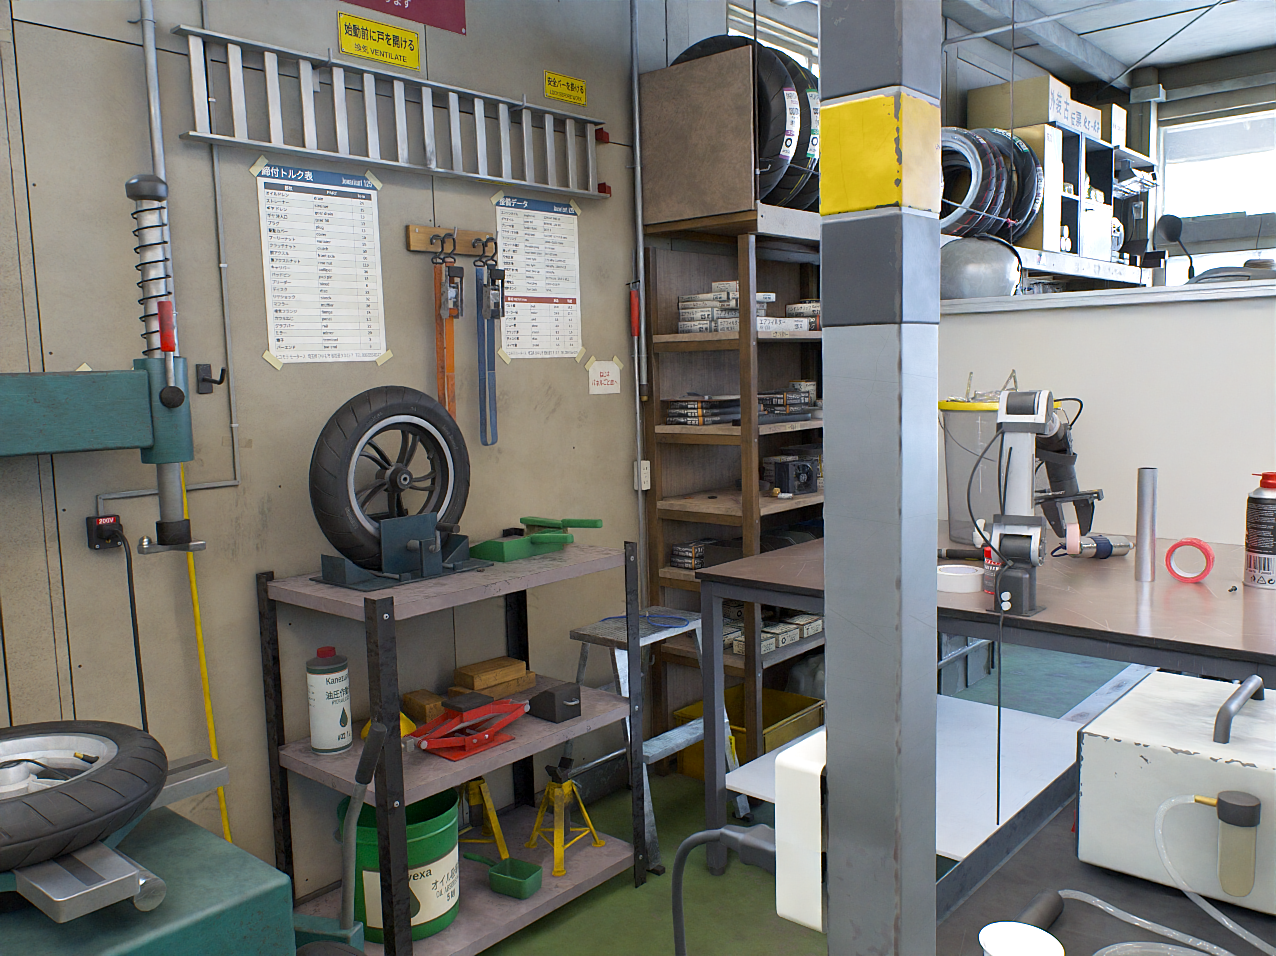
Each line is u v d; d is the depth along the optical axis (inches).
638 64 119.04
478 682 100.18
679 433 121.66
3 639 74.48
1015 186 172.10
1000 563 86.77
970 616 82.47
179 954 55.26
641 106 119.66
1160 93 212.13
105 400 71.80
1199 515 109.16
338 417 85.82
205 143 83.52
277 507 89.91
